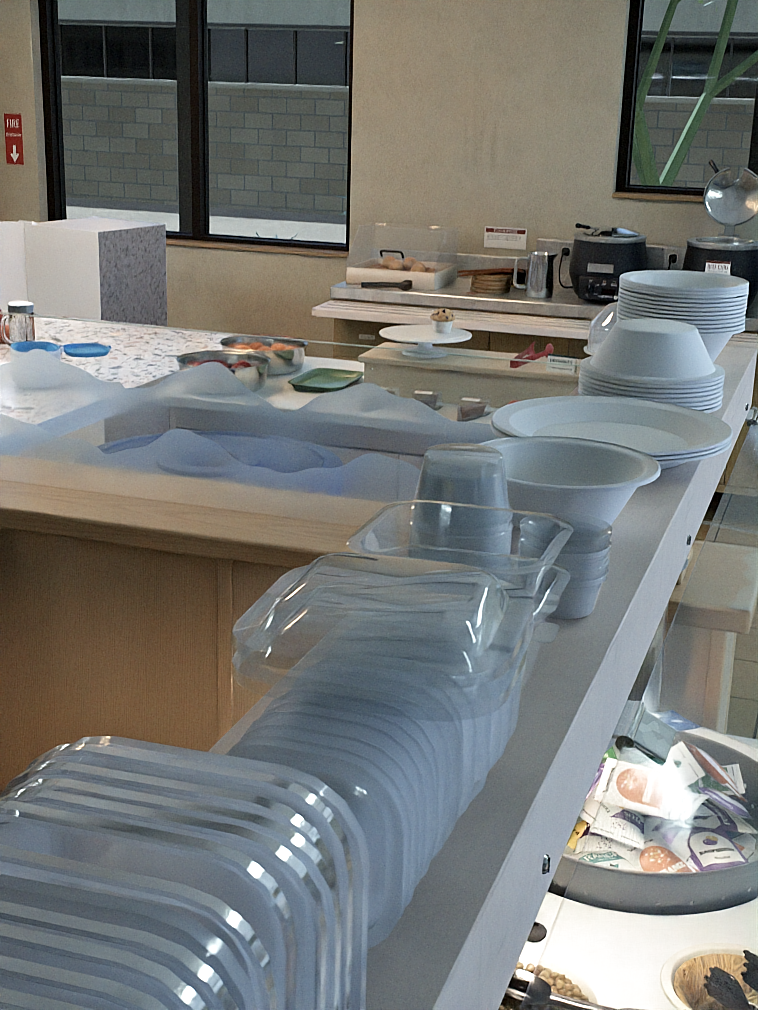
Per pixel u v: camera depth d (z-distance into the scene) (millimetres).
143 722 2699
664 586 1181
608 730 954
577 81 6358
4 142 7358
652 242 6440
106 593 2648
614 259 6019
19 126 7304
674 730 1023
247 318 7183
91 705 2728
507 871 671
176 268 7236
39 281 6161
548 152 6482
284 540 2484
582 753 854
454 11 6450
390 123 6681
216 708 2637
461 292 6290
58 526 2593
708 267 5873
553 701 839
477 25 6434
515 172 6554
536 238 6604
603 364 1581
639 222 6435
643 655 1096
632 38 6308
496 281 6264
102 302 6026
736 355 1890
